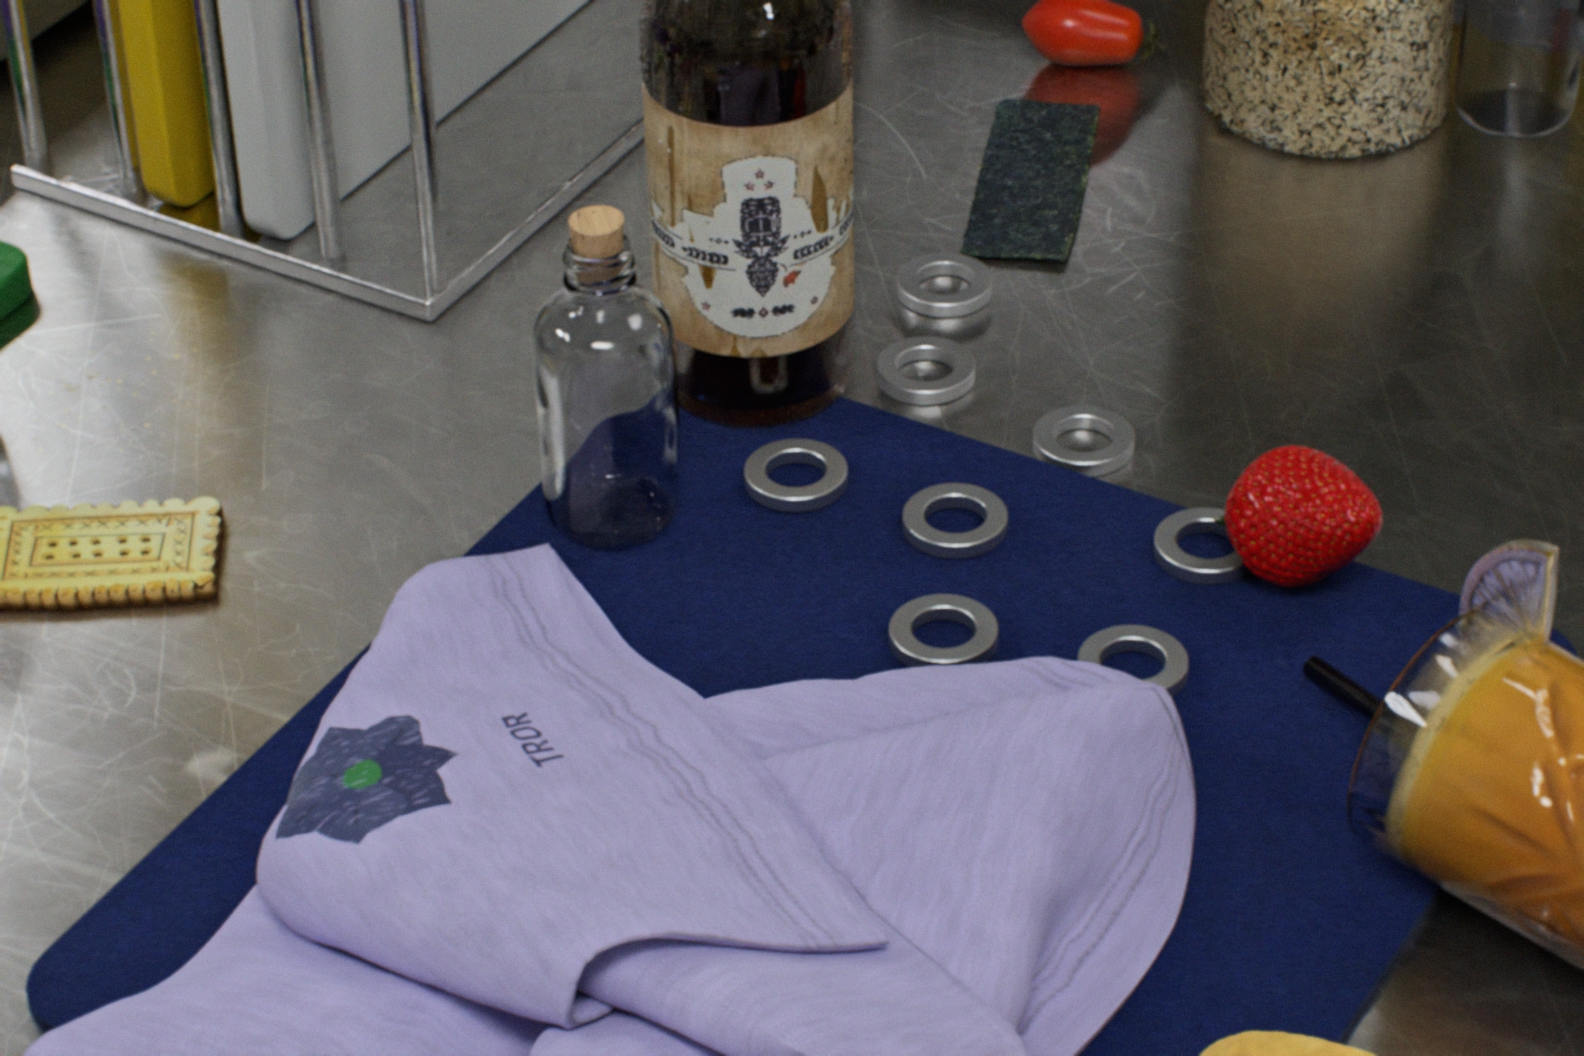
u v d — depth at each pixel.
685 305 1.122
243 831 1.004
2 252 1.212
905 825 0.959
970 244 1.226
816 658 1.057
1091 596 1.077
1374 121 1.260
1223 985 0.952
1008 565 1.089
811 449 1.126
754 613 1.074
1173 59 1.320
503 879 0.915
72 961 0.966
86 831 1.011
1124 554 1.092
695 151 1.087
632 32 1.325
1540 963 0.962
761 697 1.016
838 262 1.121
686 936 0.892
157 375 1.179
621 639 1.061
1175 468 1.131
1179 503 1.117
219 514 1.114
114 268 1.227
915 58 1.323
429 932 0.914
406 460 1.141
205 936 0.973
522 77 1.302
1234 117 1.277
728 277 1.109
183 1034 0.916
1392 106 1.259
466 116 1.282
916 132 1.285
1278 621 1.067
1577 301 1.197
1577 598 1.079
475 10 1.277
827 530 1.104
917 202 1.250
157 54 1.198
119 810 1.018
